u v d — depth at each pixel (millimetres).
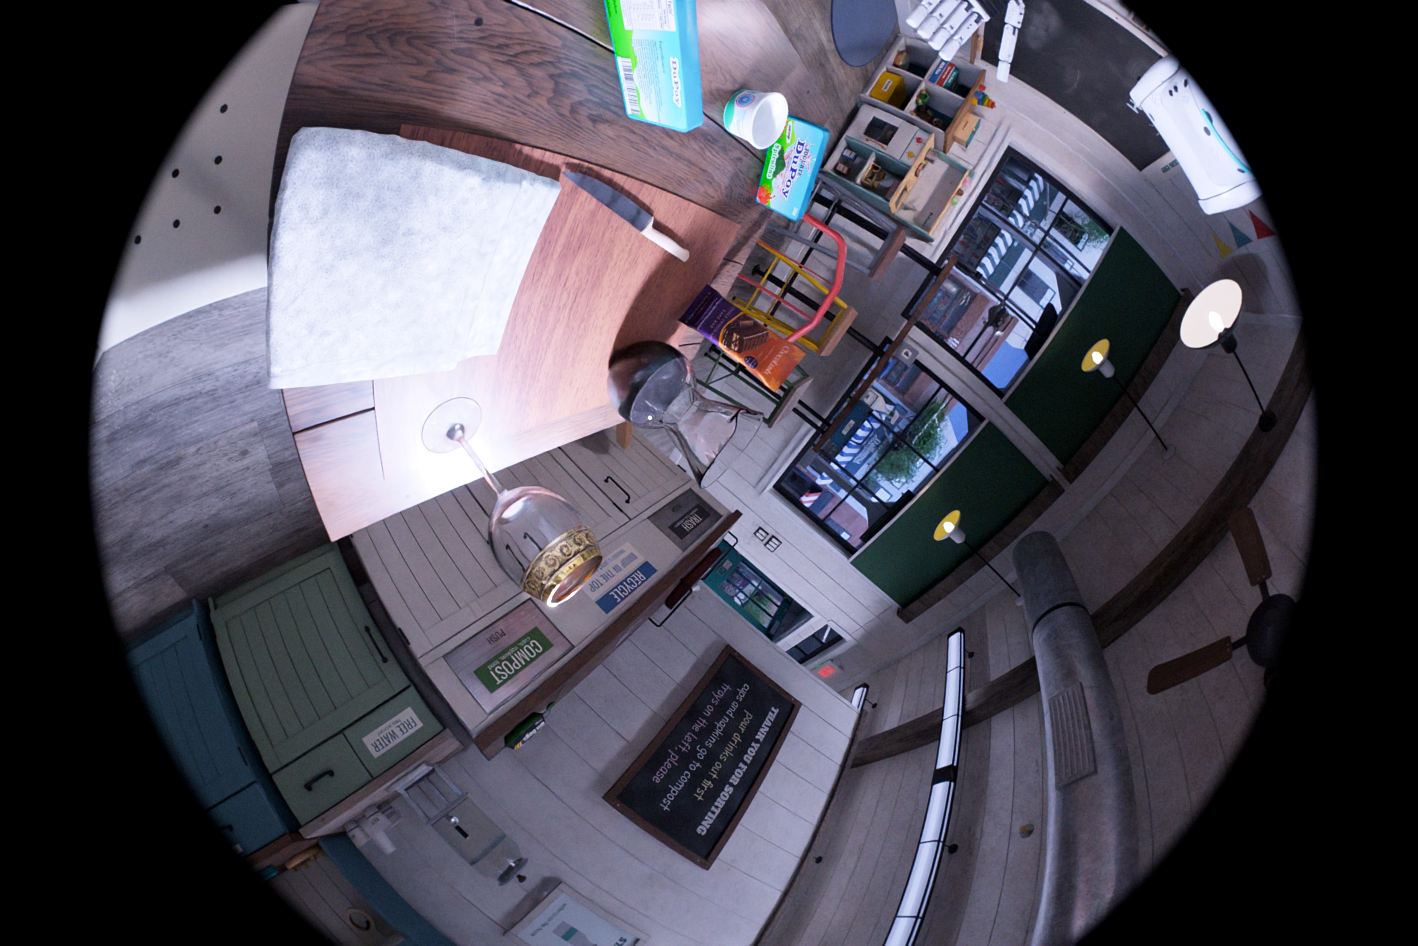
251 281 207
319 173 100
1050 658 996
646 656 1726
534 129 205
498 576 1116
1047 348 1729
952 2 148
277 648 572
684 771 1317
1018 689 1368
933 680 2290
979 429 2131
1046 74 748
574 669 986
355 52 66
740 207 489
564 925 585
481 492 1308
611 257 380
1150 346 1260
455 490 1251
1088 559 1577
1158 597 848
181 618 327
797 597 3383
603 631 1129
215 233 127
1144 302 1203
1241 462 511
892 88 1430
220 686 337
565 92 195
